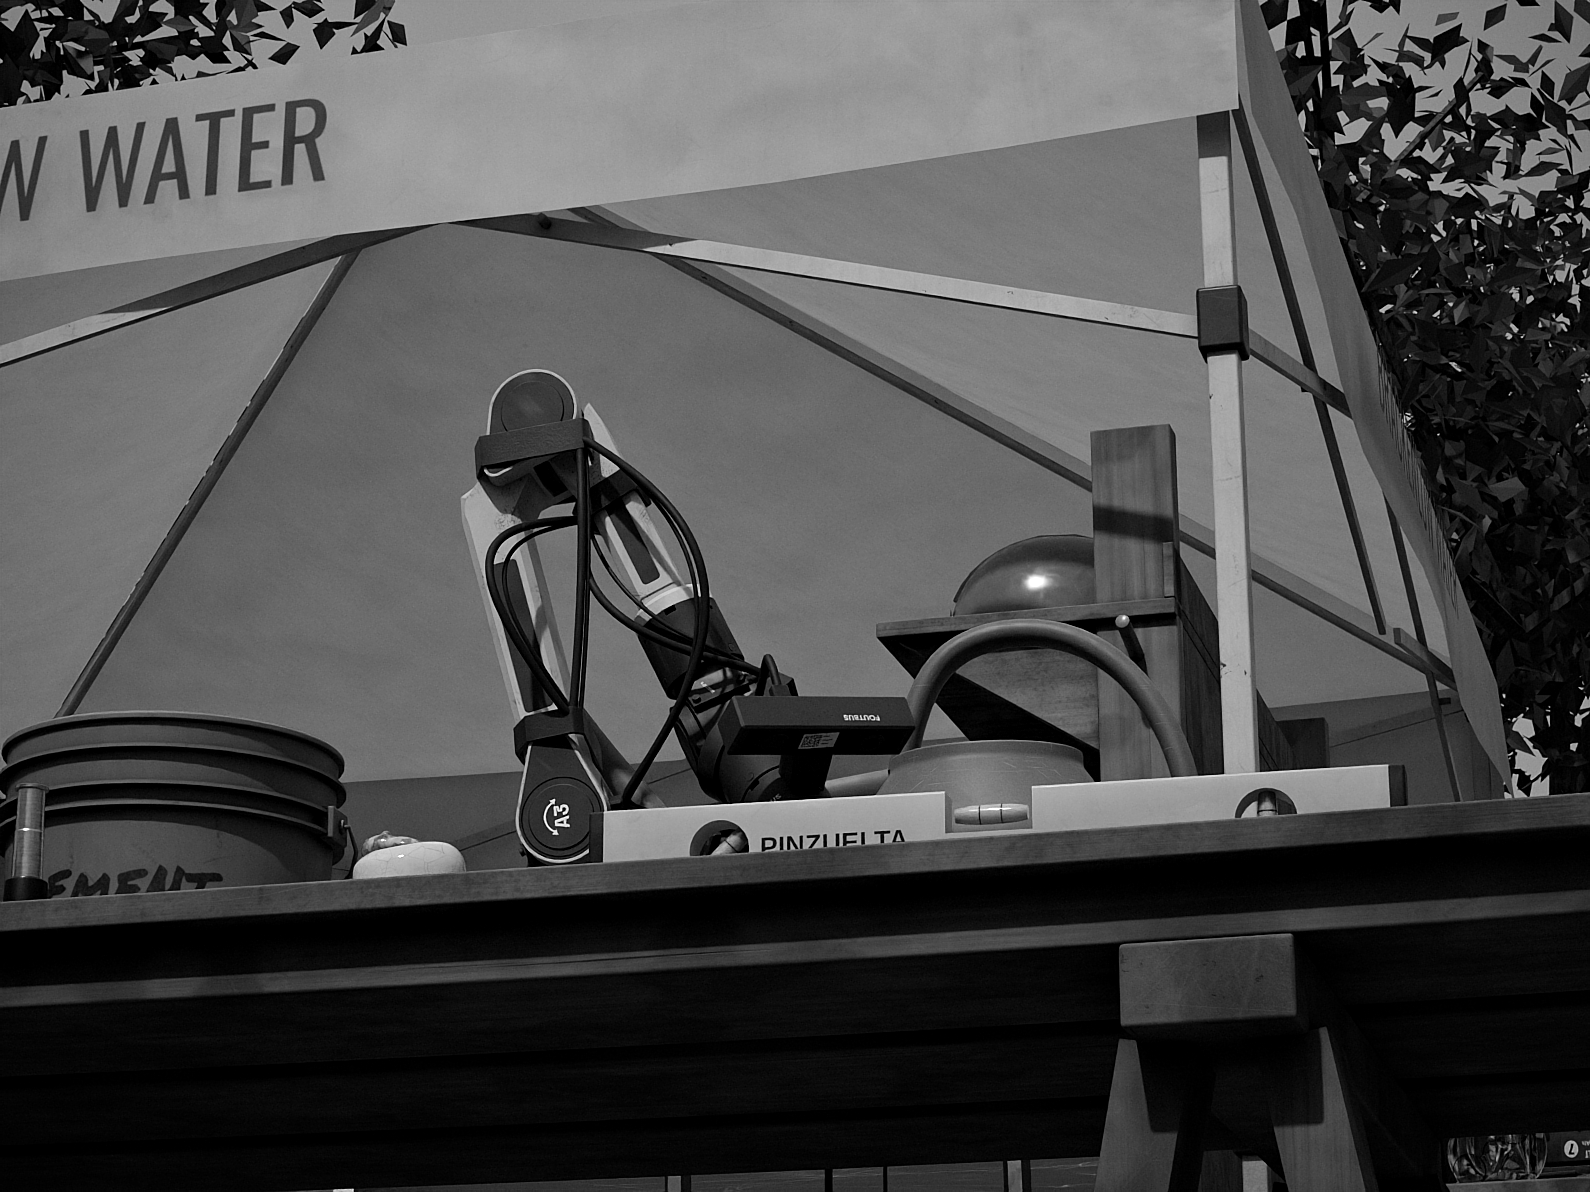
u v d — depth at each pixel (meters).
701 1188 9.352
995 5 3.874
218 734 2.487
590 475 2.443
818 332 6.120
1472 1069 2.180
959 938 1.849
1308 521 5.916
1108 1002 1.969
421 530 6.539
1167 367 5.319
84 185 4.110
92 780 2.473
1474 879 1.783
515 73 4.015
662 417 6.239
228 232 4.042
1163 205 4.694
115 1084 2.234
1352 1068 1.989
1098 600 3.874
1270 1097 1.820
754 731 2.250
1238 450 3.670
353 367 6.278
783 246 5.491
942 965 1.871
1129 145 4.551
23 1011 1.995
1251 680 3.597
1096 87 3.808
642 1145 2.447
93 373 5.987
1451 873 1.788
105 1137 2.423
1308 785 1.912
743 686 2.383
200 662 6.978
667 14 3.985
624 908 1.905
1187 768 2.437
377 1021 2.019
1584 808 1.753
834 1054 2.117
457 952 1.924
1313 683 6.681
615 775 2.523
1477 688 6.157
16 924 1.975
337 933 1.947
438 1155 2.492
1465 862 1.787
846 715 2.282
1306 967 1.833
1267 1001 1.790
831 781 2.498
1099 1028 2.071
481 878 1.905
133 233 4.078
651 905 1.902
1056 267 5.055
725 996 1.949
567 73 3.997
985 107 3.840
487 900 1.901
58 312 5.776
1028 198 4.860
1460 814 1.770
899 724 2.294
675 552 6.499
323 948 1.946
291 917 1.936
